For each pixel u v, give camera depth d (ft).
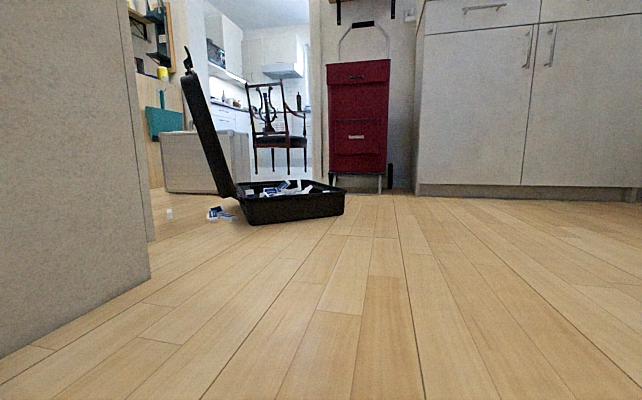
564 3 3.320
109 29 1.212
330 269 1.576
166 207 3.456
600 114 3.422
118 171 1.271
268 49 13.671
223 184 2.300
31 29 0.947
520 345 0.946
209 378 0.814
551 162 3.633
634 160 3.421
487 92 3.668
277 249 1.911
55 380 0.810
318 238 2.154
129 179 1.326
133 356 0.905
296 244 2.015
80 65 1.101
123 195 1.298
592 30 3.301
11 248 0.912
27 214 0.950
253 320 1.097
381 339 0.980
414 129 4.680
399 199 3.954
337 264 1.647
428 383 0.792
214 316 1.125
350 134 4.146
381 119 4.039
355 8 4.945
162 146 4.464
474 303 1.211
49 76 1.001
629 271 1.527
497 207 3.335
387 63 3.846
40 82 0.976
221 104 10.710
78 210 1.109
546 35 3.414
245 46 13.921
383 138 4.093
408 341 0.969
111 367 0.858
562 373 0.825
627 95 3.328
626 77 3.301
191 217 2.899
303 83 14.604
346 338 0.987
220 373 0.832
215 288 1.360
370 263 1.659
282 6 12.456
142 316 1.128
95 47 1.156
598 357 0.888
